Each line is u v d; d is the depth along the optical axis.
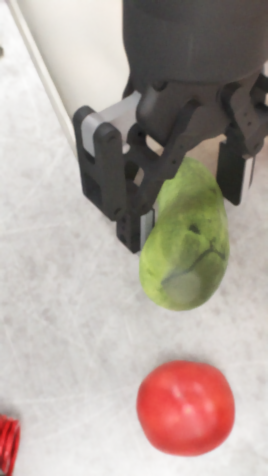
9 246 0.562
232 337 0.541
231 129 0.436
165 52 0.350
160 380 0.490
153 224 0.431
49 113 0.585
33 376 0.540
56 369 0.540
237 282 0.550
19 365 0.542
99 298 0.551
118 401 0.534
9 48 0.599
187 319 0.545
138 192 0.409
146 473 0.522
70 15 0.599
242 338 0.541
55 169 0.575
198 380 0.485
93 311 0.549
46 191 0.571
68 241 0.562
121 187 0.392
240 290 0.549
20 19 0.527
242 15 0.336
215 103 0.403
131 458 0.525
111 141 0.365
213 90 0.396
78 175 0.573
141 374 0.538
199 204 0.422
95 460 0.525
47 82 0.516
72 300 0.551
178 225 0.395
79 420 0.532
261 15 0.342
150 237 0.403
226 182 0.477
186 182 0.461
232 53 0.348
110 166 0.377
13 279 0.556
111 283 0.553
